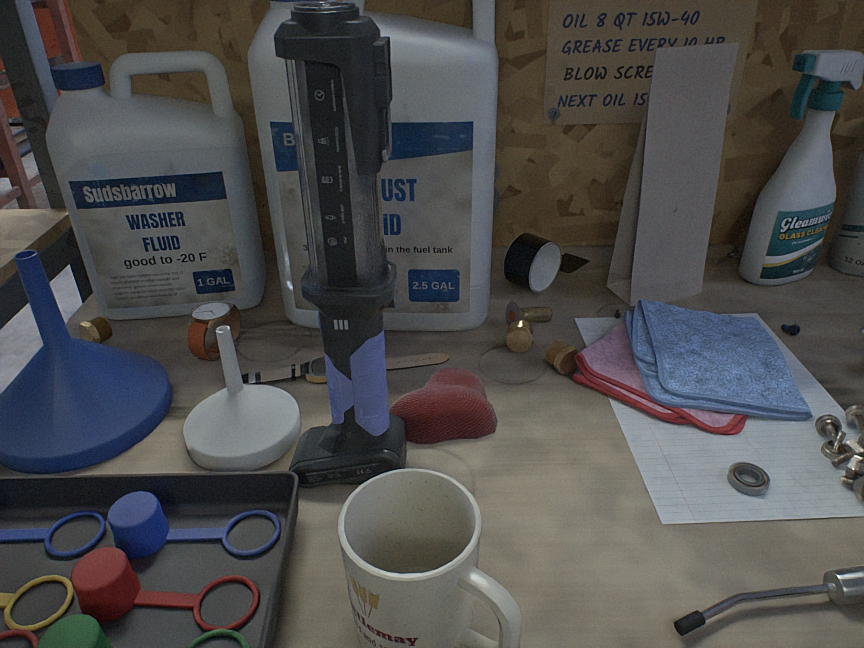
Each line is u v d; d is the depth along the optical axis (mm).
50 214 824
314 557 462
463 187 621
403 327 709
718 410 578
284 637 409
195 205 681
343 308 430
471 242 654
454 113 585
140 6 743
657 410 582
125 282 715
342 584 442
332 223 404
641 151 693
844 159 834
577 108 800
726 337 648
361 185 391
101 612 411
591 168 842
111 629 412
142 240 693
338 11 341
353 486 520
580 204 868
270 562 455
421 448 557
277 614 413
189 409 608
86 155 641
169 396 611
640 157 697
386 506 409
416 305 690
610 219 879
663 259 740
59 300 2654
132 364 601
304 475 509
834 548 459
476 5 601
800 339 690
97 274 709
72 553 459
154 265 709
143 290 723
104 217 675
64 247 813
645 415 587
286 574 450
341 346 452
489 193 638
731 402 580
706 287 792
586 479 522
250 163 840
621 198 864
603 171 844
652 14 744
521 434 570
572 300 771
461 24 753
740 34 755
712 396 583
